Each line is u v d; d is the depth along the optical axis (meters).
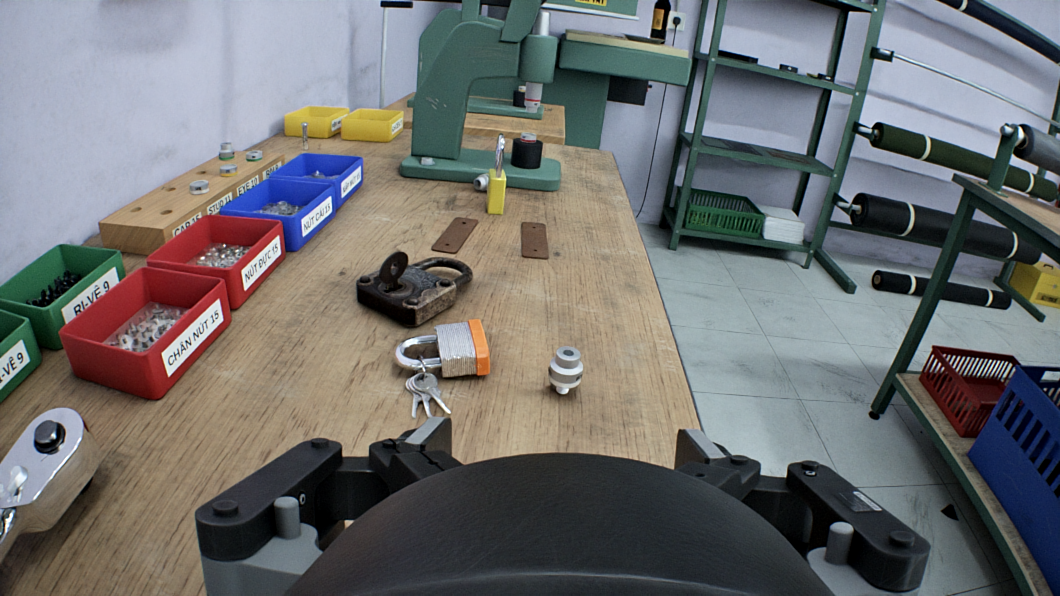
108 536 0.194
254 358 0.335
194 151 0.641
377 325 0.389
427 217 0.583
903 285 2.520
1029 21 2.198
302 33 0.893
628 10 1.581
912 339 1.455
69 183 0.416
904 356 1.485
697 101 2.649
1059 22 2.145
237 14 0.669
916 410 1.384
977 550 1.096
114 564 0.182
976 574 1.024
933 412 1.337
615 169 0.850
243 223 0.448
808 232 2.959
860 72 2.199
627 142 2.770
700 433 0.169
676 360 0.394
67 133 0.399
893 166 2.736
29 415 0.240
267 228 0.451
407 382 0.333
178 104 0.583
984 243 2.516
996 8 2.123
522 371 0.362
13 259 0.348
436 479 0.058
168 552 0.198
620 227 0.622
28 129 0.342
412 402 0.321
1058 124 2.201
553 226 0.600
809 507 0.112
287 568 0.082
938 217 2.497
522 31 0.639
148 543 0.199
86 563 0.176
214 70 0.648
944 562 1.075
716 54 2.219
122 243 0.431
